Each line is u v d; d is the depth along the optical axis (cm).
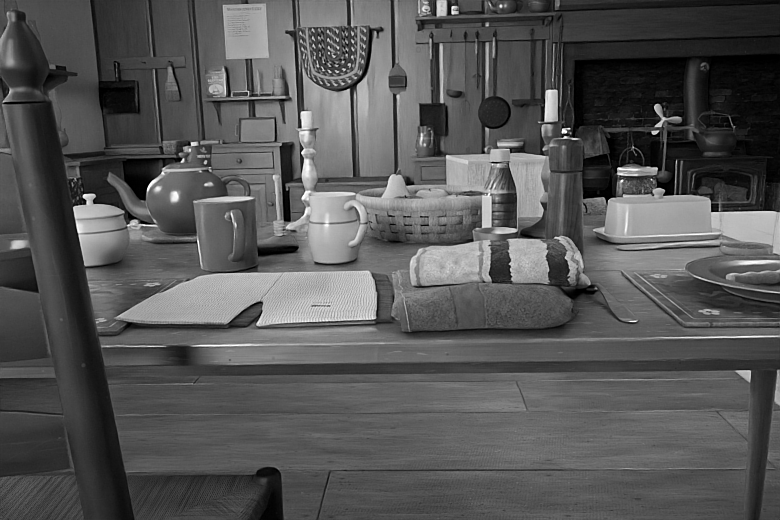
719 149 458.7
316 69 467.7
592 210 440.5
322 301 73.1
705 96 492.1
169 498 93.0
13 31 44.7
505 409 229.5
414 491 179.3
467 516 167.2
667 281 78.9
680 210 106.2
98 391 52.6
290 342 62.0
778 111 525.9
